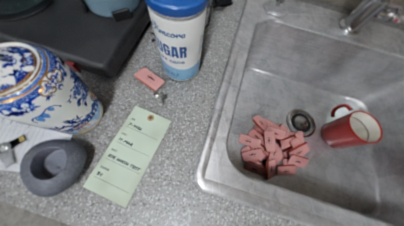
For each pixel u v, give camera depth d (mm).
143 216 225
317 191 419
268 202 242
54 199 224
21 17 278
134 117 277
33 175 202
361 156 464
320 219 239
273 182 418
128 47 302
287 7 407
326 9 426
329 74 484
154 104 289
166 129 273
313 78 513
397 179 401
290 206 243
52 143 220
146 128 271
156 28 211
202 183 244
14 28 272
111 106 281
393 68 415
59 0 304
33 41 265
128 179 240
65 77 182
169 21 189
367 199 421
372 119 407
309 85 540
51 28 278
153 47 337
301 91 532
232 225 230
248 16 393
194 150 265
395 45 398
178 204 234
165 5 171
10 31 269
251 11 401
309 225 236
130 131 267
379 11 348
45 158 226
